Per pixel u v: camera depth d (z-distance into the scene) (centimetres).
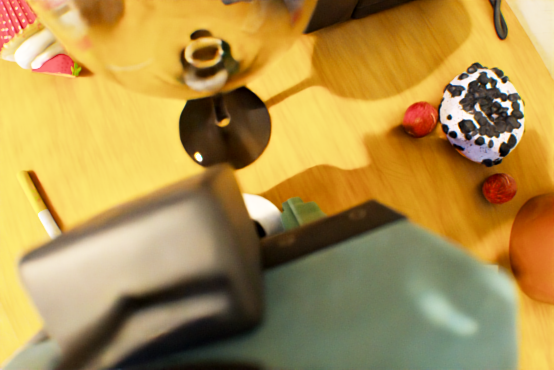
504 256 23.0
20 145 20.5
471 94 21.2
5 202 19.8
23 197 20.0
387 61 24.3
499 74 21.8
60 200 20.3
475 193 23.5
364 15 23.7
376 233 5.5
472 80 21.5
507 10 26.9
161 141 21.6
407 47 24.8
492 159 22.0
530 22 27.6
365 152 23.0
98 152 21.0
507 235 23.3
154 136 21.6
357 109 23.4
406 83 24.2
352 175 22.6
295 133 22.7
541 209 21.2
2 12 15.5
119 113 21.6
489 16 26.5
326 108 23.2
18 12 15.7
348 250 5.2
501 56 25.9
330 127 23.0
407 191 22.9
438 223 22.8
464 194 23.4
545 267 19.3
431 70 24.7
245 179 21.8
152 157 21.4
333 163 22.6
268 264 6.0
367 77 23.9
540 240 20.0
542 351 22.2
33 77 21.3
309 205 12.7
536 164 24.6
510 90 21.6
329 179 22.4
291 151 22.4
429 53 24.9
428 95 24.3
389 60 24.4
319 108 23.1
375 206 7.1
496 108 22.1
